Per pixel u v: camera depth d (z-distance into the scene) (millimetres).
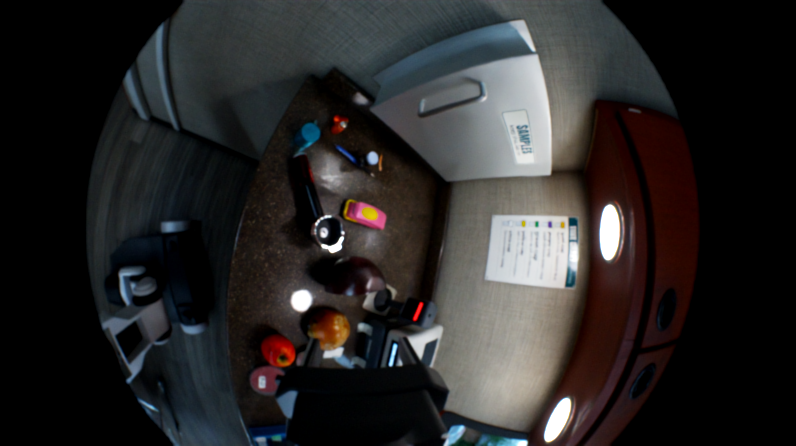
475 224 629
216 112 435
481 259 583
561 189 445
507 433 278
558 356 317
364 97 389
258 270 288
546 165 326
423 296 662
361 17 190
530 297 443
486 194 627
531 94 185
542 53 160
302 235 358
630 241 129
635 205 117
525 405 307
